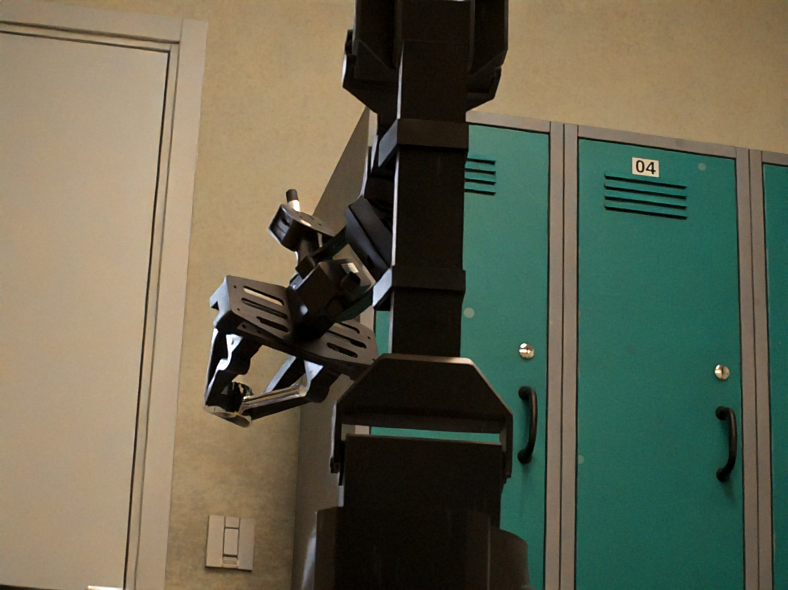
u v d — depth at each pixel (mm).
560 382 2768
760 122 3540
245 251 3245
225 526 3078
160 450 3091
